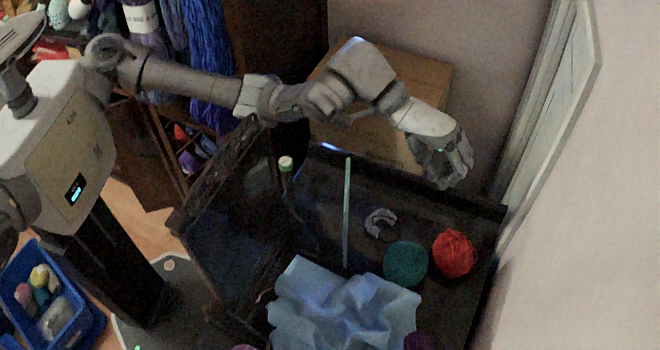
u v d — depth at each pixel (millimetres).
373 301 787
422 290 803
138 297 1434
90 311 1787
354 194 940
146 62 858
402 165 1392
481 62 1296
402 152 1346
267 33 1072
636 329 195
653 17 280
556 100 993
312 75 1294
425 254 769
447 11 1212
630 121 313
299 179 966
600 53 462
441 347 732
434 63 1328
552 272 434
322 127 1420
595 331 257
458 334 745
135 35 1116
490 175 1659
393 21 1327
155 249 2035
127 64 843
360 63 625
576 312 312
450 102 1480
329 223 897
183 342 1501
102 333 1749
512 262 696
